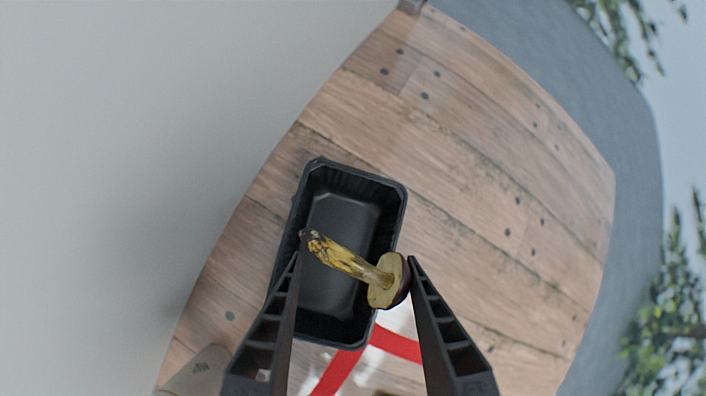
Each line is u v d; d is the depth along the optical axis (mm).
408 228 331
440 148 360
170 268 193
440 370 79
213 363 215
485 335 321
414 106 366
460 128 373
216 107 154
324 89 348
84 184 68
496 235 352
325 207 318
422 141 357
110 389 108
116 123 76
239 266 288
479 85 400
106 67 55
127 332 137
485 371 73
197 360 205
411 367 297
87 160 66
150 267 156
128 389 144
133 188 108
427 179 348
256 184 310
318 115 339
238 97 173
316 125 336
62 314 59
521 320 335
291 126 330
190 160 157
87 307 83
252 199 305
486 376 68
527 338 331
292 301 109
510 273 345
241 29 124
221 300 276
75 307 71
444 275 328
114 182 90
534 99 426
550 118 427
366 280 130
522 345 328
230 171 233
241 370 73
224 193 245
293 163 322
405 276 122
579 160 426
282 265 253
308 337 227
